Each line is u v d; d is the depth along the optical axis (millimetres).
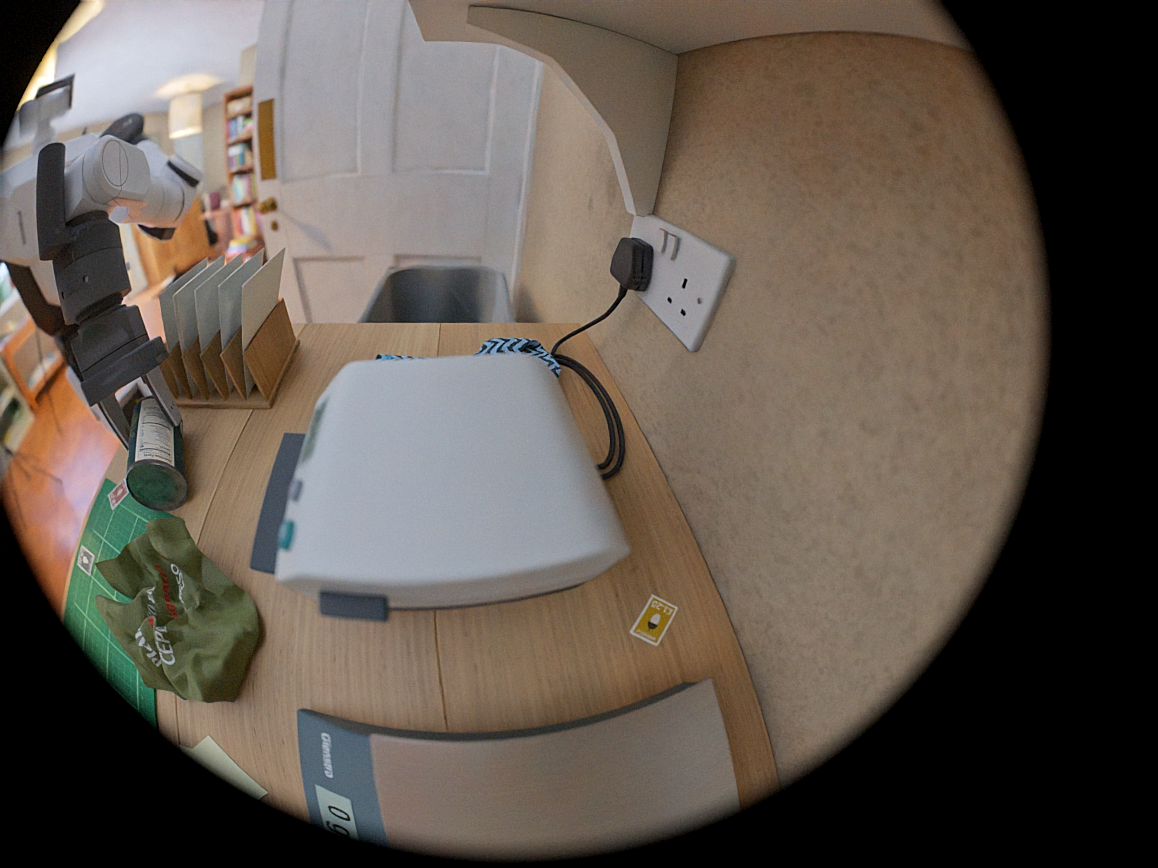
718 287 193
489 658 116
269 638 85
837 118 75
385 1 490
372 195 835
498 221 936
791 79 94
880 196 65
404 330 417
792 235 130
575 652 120
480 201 894
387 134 740
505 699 89
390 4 500
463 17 178
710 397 207
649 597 152
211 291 215
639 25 152
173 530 89
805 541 94
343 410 141
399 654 109
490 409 153
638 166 252
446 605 125
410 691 86
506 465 125
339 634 110
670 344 263
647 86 207
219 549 124
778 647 68
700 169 204
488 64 668
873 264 77
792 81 94
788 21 64
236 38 1055
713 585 150
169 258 2375
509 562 88
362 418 139
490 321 930
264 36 444
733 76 139
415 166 817
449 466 122
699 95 182
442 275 871
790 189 124
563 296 566
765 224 150
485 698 89
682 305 234
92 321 83
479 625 137
